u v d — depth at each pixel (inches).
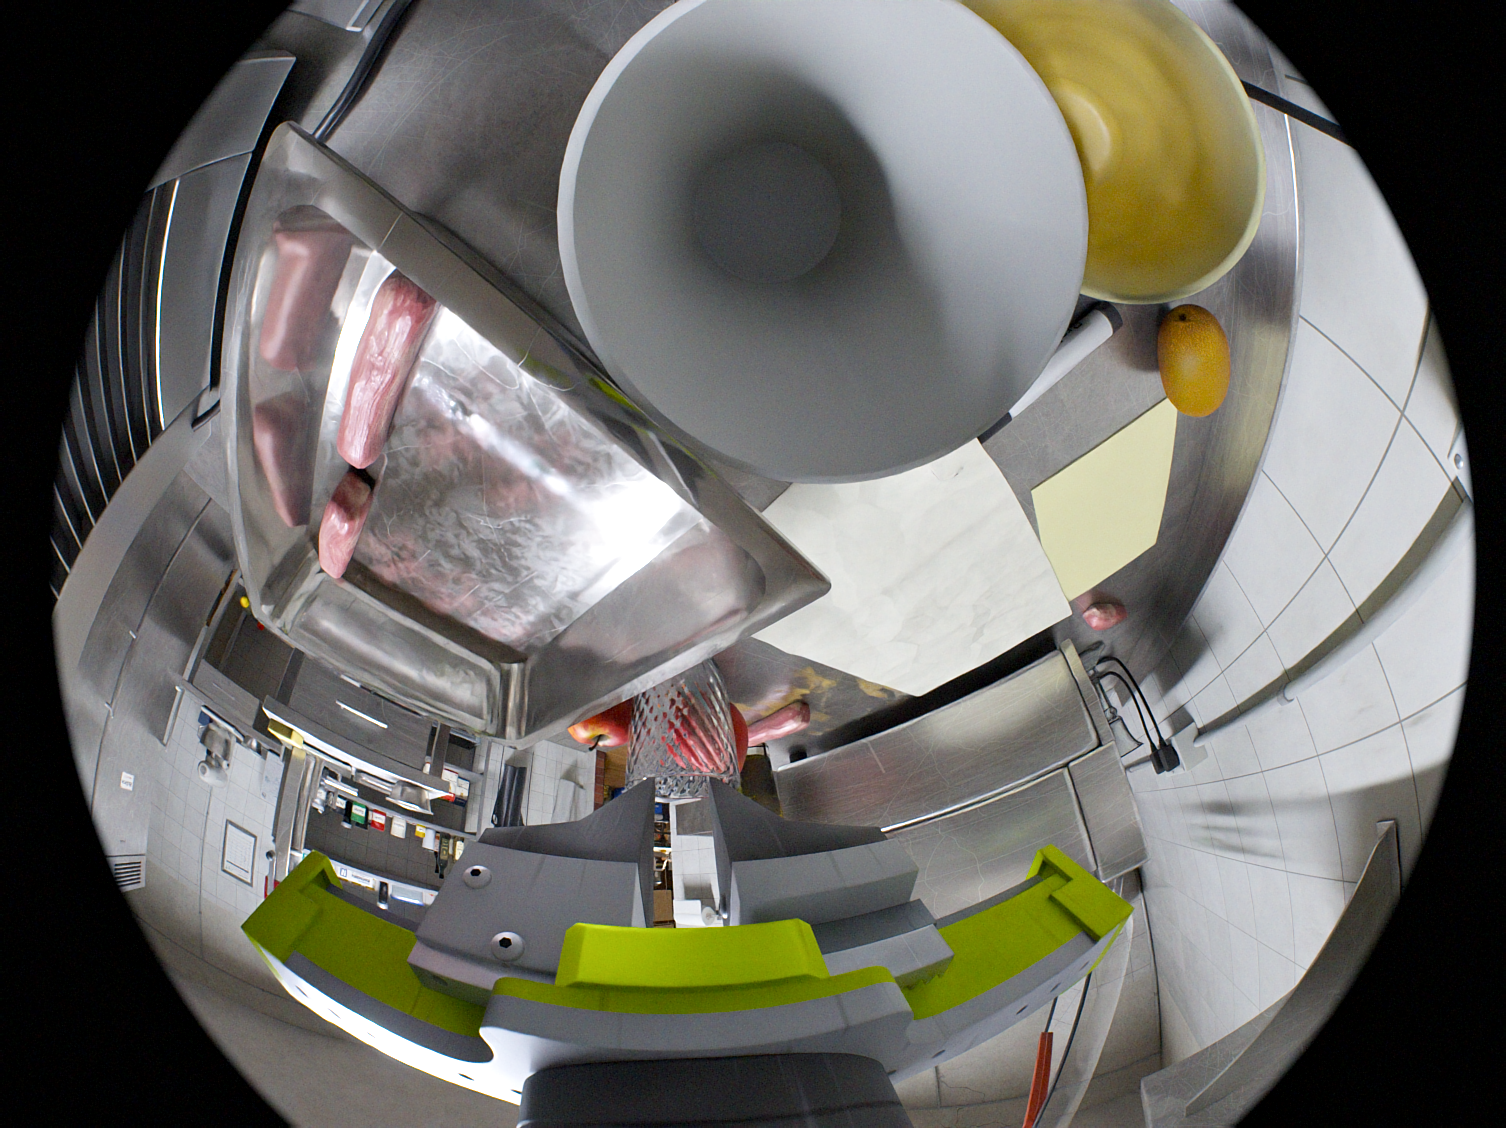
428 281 2.45
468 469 6.73
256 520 3.79
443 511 7.32
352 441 4.60
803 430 2.98
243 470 2.83
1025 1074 20.80
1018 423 7.50
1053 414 7.33
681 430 2.34
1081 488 9.08
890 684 16.55
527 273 4.50
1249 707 8.82
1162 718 20.41
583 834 2.93
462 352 5.07
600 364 5.39
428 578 8.73
